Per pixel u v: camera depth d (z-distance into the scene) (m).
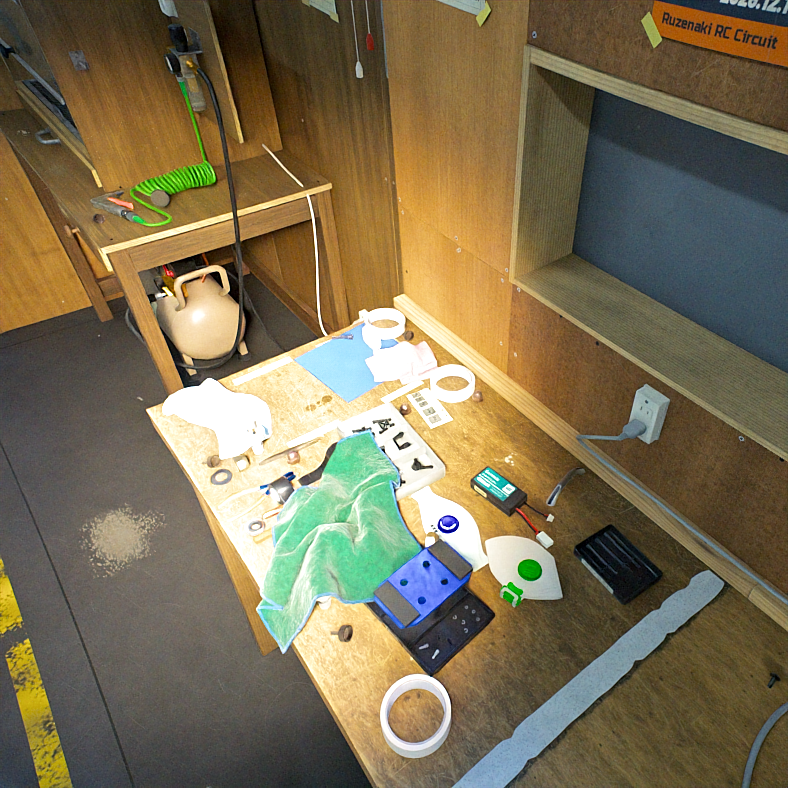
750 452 0.965
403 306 1.586
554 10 0.920
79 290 2.853
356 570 1.046
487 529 1.147
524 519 1.150
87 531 2.074
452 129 1.200
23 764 1.625
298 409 1.367
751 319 1.041
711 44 0.764
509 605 1.044
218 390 1.376
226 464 1.259
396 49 1.238
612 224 1.183
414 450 1.249
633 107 1.053
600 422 1.212
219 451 1.280
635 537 1.137
